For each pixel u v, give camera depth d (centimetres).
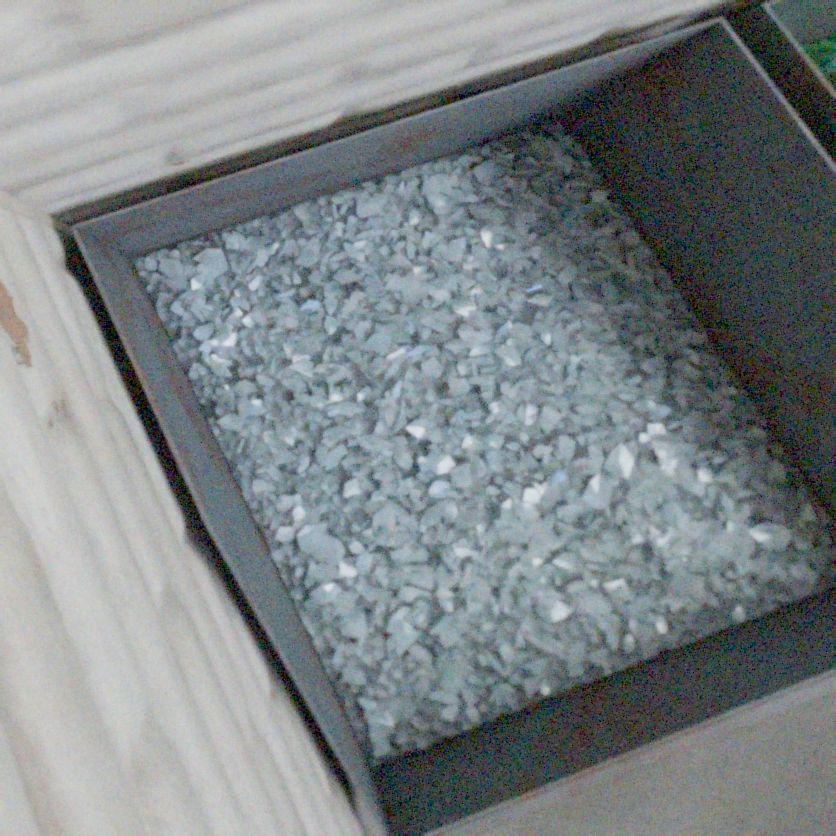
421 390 108.9
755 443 106.4
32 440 40.6
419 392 108.8
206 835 37.3
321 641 100.4
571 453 106.1
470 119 91.2
